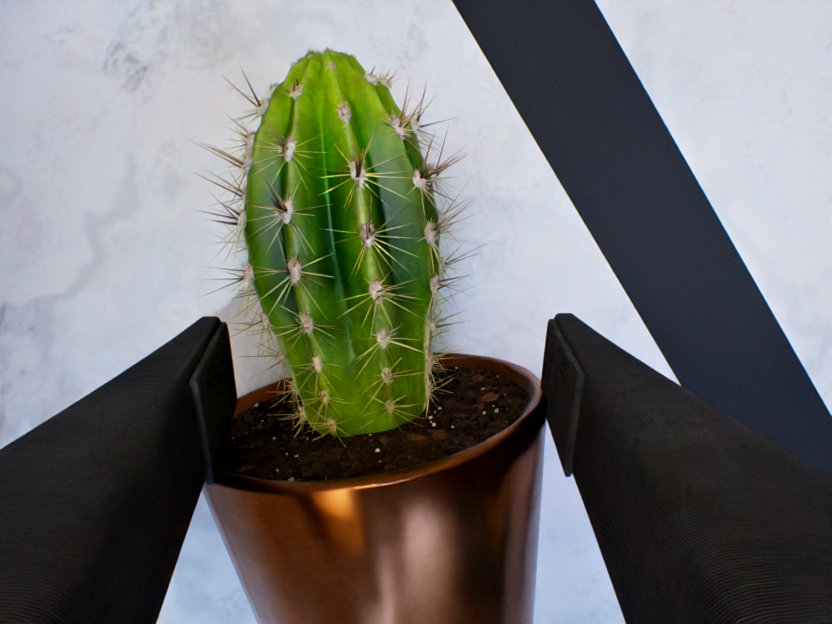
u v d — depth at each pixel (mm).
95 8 157
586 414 103
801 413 183
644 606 80
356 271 113
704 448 84
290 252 111
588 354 109
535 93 170
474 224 170
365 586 108
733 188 177
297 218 110
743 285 179
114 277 161
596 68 171
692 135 175
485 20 167
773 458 83
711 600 65
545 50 169
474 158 169
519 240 171
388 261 117
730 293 178
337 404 122
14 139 157
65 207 159
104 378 162
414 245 118
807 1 177
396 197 116
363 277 109
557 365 117
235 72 161
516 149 170
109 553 73
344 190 110
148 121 160
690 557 70
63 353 160
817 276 181
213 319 120
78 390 161
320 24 163
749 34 175
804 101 178
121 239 160
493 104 169
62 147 158
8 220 157
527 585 127
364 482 101
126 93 159
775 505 74
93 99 158
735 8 175
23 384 160
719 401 180
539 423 120
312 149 112
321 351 115
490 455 108
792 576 65
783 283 180
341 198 111
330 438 124
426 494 104
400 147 115
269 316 122
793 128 178
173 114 160
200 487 107
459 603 113
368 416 123
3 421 160
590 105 171
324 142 113
